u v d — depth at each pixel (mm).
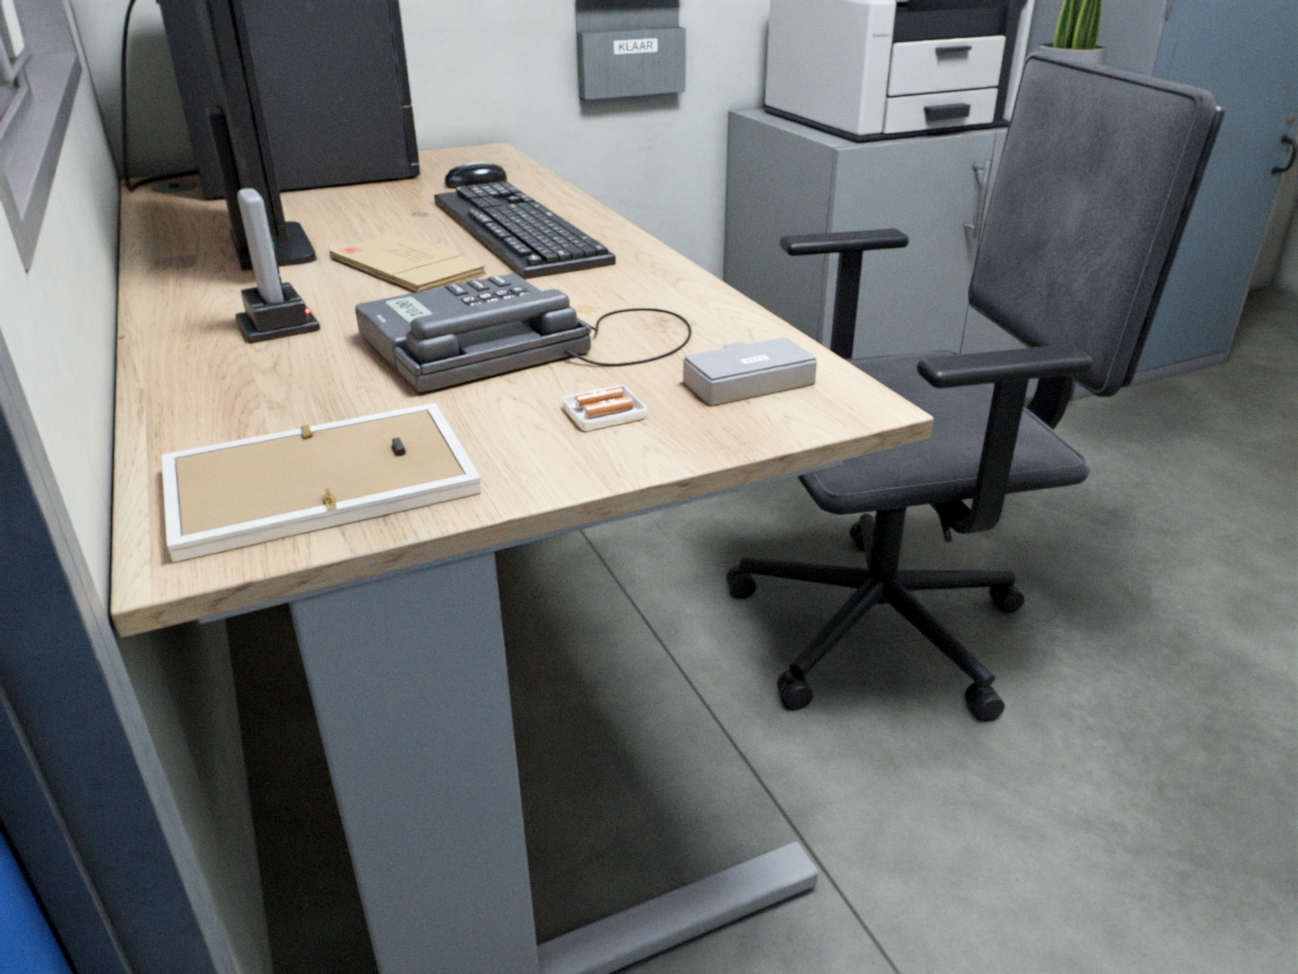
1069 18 2204
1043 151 1564
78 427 810
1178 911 1349
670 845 1446
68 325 878
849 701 1703
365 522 831
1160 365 2801
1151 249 1349
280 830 1471
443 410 1012
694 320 1224
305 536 813
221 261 1428
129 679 695
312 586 787
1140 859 1422
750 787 1539
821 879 1395
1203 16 2271
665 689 1730
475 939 1135
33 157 933
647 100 2226
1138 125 1350
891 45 2097
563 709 1688
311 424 986
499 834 1070
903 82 1968
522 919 1154
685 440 954
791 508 2240
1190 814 1492
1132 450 2469
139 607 734
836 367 1101
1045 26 2517
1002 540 2126
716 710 1685
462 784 1012
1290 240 3396
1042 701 1702
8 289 666
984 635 1854
